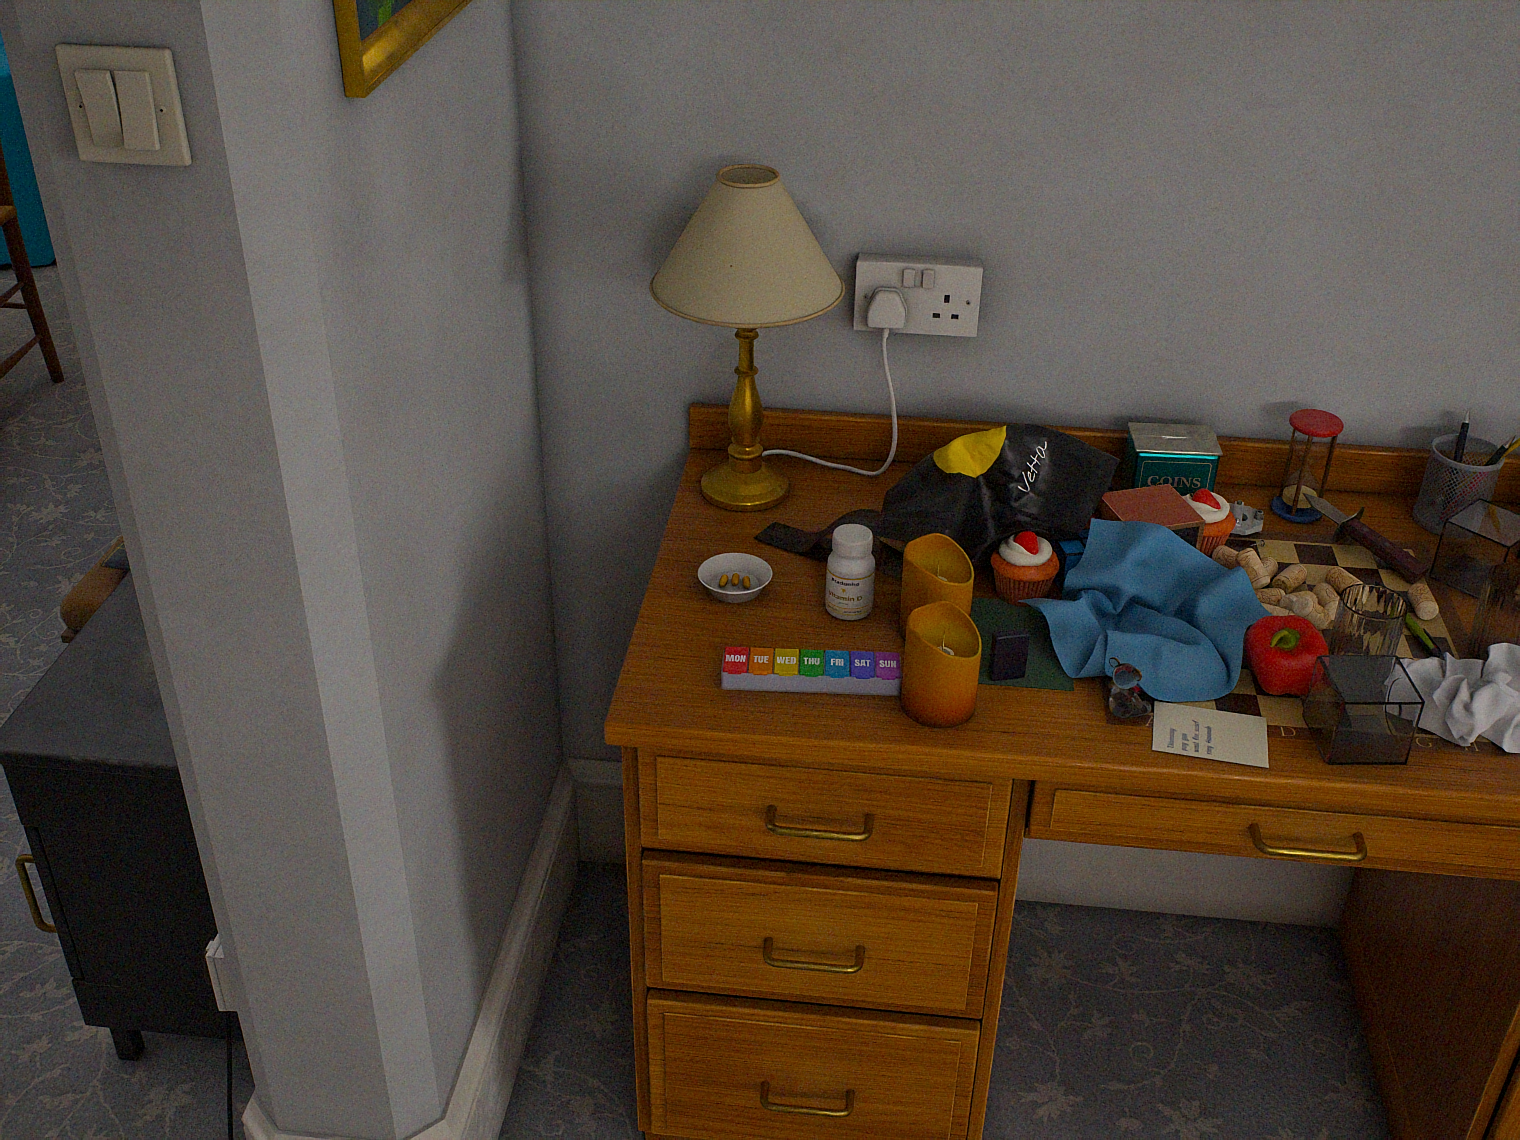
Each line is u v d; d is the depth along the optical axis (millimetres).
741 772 1610
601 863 2468
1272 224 1830
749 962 1757
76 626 2304
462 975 1890
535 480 2080
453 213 1632
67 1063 2133
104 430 1358
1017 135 1809
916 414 2014
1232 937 2352
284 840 1569
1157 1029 2204
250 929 1644
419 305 1542
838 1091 1856
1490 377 1900
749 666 1617
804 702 1610
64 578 3124
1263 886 2343
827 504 1942
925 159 1836
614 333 2002
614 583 2209
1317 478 1976
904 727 1578
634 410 2058
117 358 1292
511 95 1823
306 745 1497
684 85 1822
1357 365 1911
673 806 1645
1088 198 1839
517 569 2017
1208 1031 2203
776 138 1843
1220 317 1898
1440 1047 1906
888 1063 1820
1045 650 1689
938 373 1980
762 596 1771
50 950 2303
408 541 1562
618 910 2384
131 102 1157
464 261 1684
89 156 1189
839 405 2020
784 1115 1890
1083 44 1747
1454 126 1748
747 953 1749
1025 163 1825
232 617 1424
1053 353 1948
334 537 1396
